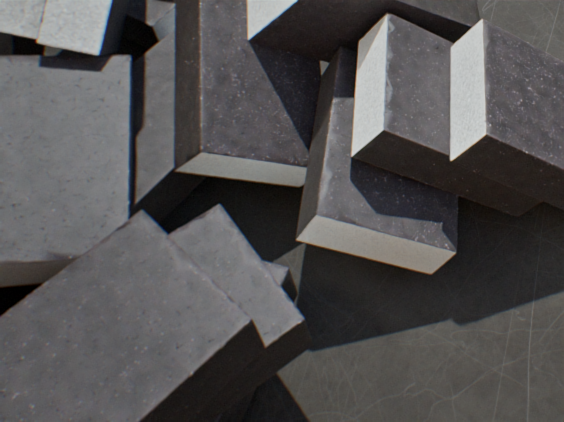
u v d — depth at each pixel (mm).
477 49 379
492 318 387
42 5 383
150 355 282
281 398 362
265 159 380
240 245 339
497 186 384
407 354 375
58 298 296
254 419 356
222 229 344
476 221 421
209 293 297
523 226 419
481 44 378
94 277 301
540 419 357
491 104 356
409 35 388
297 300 392
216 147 364
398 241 363
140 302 295
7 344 284
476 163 360
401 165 367
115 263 305
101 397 272
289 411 358
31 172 337
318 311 389
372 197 365
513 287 397
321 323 385
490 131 346
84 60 371
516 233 417
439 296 394
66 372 278
